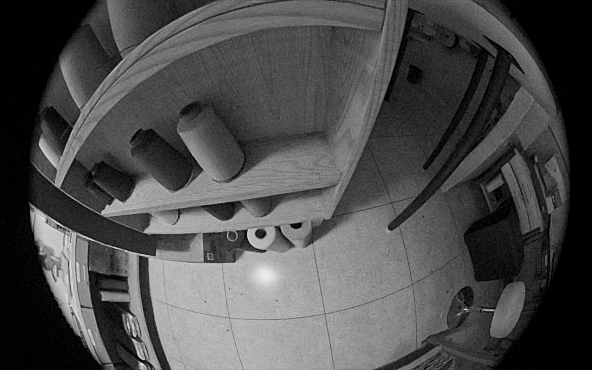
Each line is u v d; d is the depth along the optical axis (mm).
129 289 527
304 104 190
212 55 108
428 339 435
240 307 717
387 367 403
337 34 96
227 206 335
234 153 181
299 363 514
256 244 485
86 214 133
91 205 143
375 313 654
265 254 881
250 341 598
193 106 128
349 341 579
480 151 540
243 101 169
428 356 282
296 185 190
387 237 878
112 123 110
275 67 138
